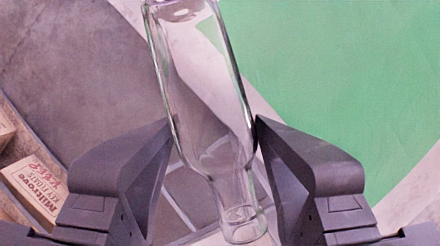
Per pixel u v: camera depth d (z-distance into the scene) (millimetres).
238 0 306
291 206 102
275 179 112
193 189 1259
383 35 307
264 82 325
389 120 330
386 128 332
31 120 1213
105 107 1191
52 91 1181
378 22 305
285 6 306
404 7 298
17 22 1114
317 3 303
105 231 62
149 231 101
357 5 302
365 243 59
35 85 1177
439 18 298
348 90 323
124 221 75
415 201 356
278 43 315
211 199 1267
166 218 1295
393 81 320
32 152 1121
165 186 1138
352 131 334
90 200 70
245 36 315
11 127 1069
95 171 71
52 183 1076
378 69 317
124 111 1193
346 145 338
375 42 310
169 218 1294
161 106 1185
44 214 905
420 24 301
